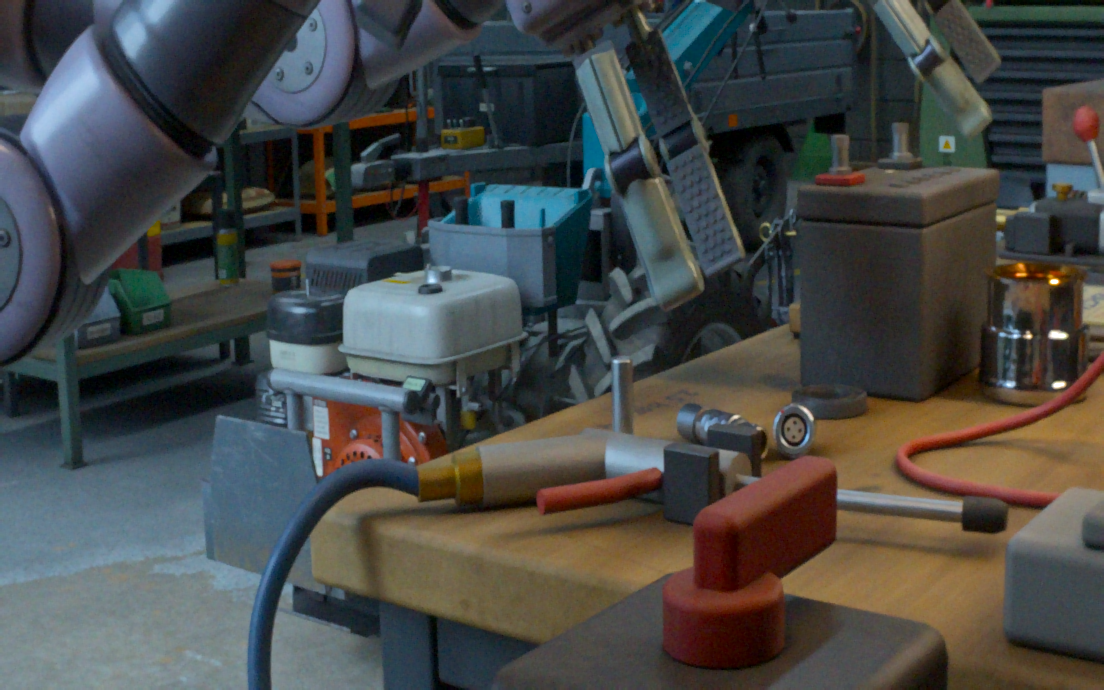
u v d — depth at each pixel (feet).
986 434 2.293
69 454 13.423
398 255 9.904
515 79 20.517
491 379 9.459
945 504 1.880
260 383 9.593
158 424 14.830
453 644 2.105
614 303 9.486
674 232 2.176
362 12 2.255
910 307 2.530
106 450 13.991
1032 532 1.578
